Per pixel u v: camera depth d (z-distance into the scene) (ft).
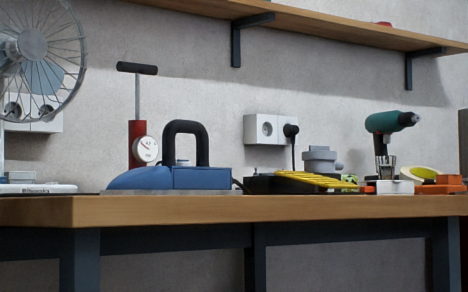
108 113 6.360
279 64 7.611
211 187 4.414
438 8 9.327
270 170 7.457
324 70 8.011
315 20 7.250
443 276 5.577
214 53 7.101
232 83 7.217
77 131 6.171
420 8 9.102
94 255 3.749
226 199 4.023
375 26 7.719
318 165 6.307
